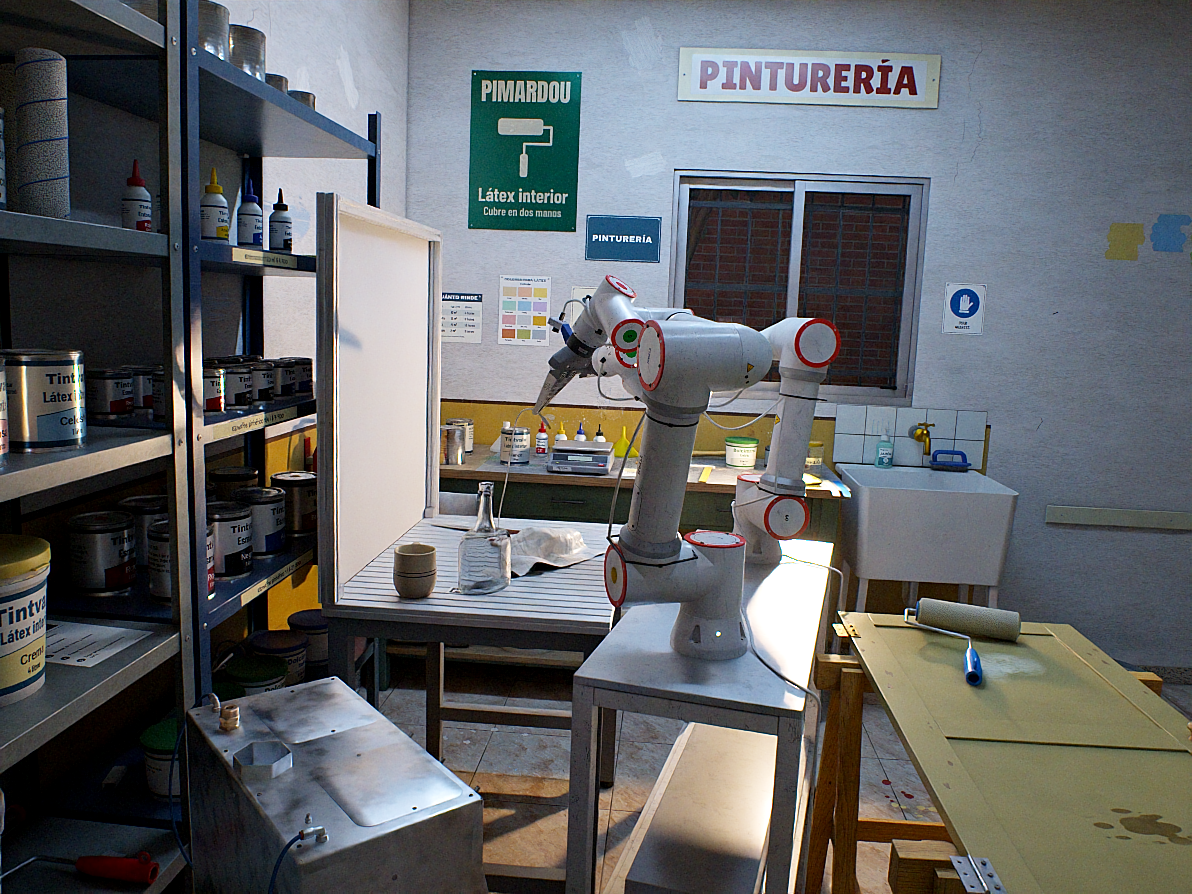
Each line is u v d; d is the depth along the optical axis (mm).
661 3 3438
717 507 3121
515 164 3565
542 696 3333
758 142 3483
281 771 1132
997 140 3410
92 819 1537
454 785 1122
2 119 1050
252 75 1718
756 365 1474
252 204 1721
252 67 1716
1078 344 3493
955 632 2033
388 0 3266
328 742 1218
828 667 1881
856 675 1855
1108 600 3624
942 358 3543
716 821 1974
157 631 1408
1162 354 3472
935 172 3446
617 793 2675
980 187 3440
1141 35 3314
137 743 1772
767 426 3635
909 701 1639
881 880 2291
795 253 3550
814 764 1528
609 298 1876
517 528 2545
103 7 1135
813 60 3412
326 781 1117
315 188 2711
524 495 3173
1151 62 3324
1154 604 3611
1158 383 3488
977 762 1425
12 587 1107
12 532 1446
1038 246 3453
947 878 1166
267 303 2432
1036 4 3329
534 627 1813
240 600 1615
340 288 1863
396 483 2333
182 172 1360
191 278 1389
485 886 1119
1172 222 3399
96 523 1550
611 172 3543
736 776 2174
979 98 3394
